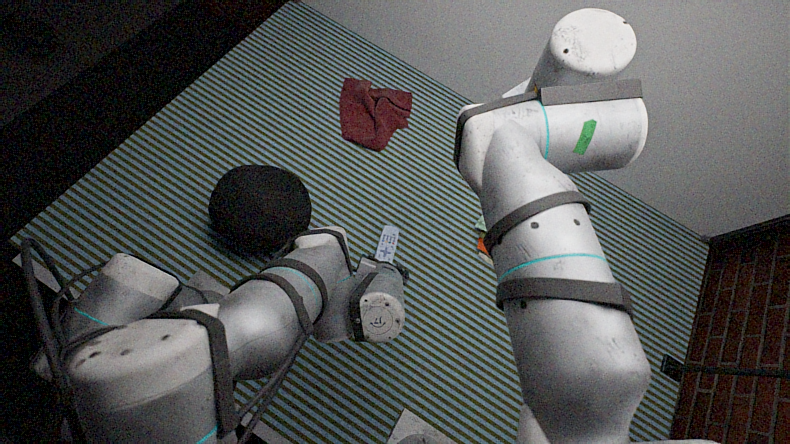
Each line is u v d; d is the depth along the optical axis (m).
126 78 2.115
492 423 0.955
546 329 0.287
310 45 1.342
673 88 0.939
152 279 0.573
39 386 1.515
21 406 1.481
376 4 1.233
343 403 0.922
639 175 1.213
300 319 0.412
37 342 1.571
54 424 0.331
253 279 0.439
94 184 1.037
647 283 1.176
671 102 0.969
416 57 1.327
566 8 0.924
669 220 1.282
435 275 1.083
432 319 1.033
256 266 1.017
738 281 1.380
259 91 1.235
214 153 1.126
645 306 1.145
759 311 1.238
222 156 1.126
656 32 0.860
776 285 1.238
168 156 1.101
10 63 2.041
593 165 0.422
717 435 1.124
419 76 1.362
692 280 1.205
